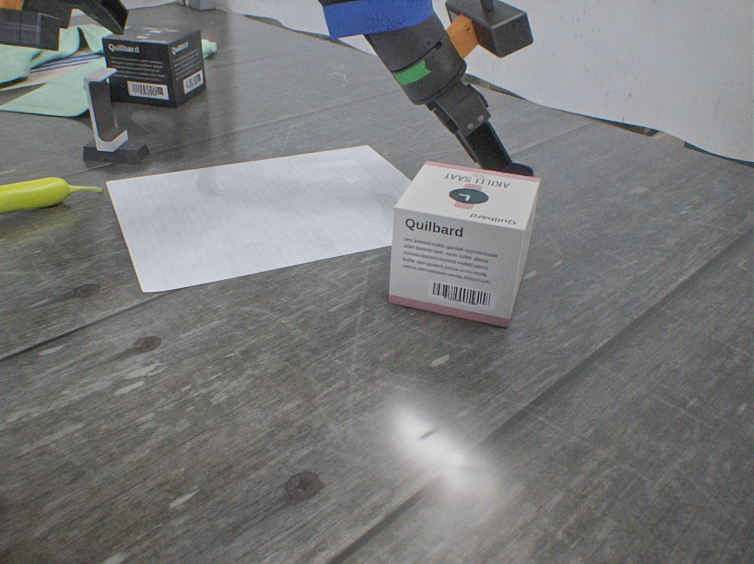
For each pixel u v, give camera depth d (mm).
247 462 361
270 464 360
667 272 546
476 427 390
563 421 396
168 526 325
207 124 798
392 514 336
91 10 663
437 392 414
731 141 760
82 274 512
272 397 405
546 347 456
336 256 548
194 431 379
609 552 322
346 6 520
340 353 442
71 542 316
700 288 527
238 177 671
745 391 425
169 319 467
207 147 737
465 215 445
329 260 543
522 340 462
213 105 857
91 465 355
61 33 1092
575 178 702
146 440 372
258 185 656
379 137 782
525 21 513
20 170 668
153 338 449
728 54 734
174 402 398
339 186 662
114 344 442
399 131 802
